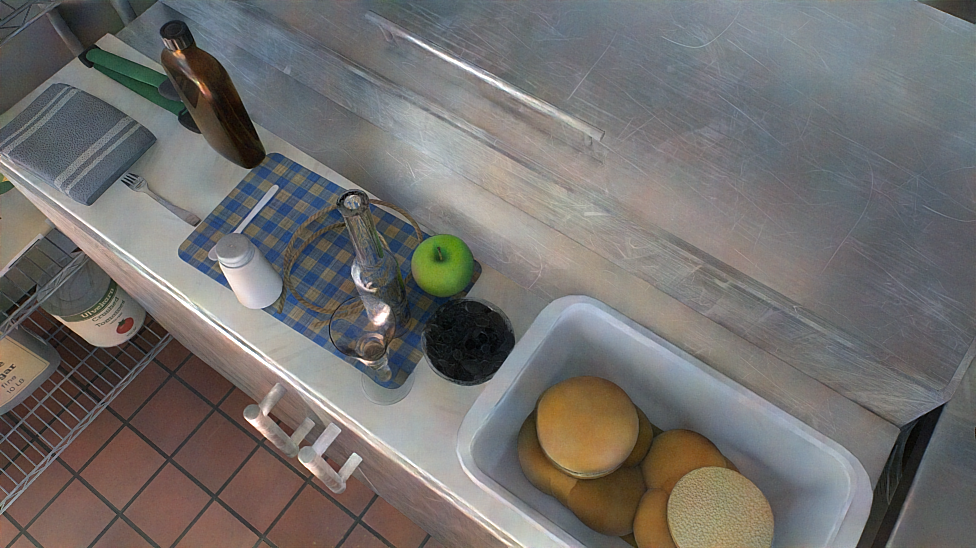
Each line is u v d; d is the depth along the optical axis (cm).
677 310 87.1
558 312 74.8
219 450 168.7
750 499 69.9
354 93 98.0
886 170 76.6
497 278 88.0
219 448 168.9
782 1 83.8
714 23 84.5
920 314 72.3
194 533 160.0
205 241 91.0
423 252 82.0
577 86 85.4
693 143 81.1
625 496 72.2
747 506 69.6
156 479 165.7
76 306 151.0
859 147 77.8
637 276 89.5
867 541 116.5
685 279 83.4
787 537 71.9
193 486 164.9
